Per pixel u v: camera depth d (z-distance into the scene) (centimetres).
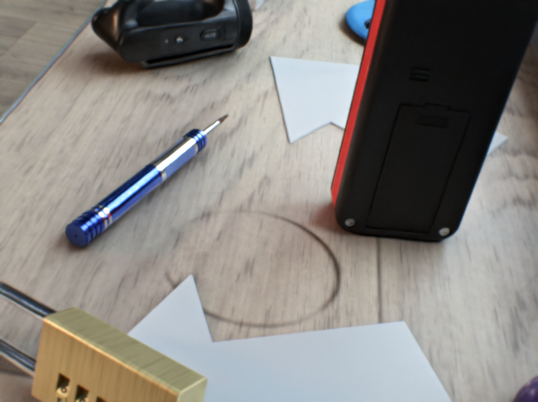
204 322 24.0
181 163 30.9
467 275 28.5
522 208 33.1
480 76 25.4
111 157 31.3
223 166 32.1
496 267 29.2
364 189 28.0
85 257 25.8
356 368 23.4
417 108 26.0
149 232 27.5
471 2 23.8
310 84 39.9
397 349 24.4
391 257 28.6
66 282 24.7
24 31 189.2
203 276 26.0
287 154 33.8
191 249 27.1
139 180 28.5
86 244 25.9
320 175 32.7
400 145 26.9
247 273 26.5
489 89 25.7
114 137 32.6
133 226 27.7
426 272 28.2
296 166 33.0
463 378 23.9
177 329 23.6
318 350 23.8
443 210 28.8
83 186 29.3
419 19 24.1
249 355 23.2
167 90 37.0
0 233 26.2
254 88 38.7
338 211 28.8
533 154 37.6
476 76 25.4
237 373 22.5
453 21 24.2
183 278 25.8
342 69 42.2
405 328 25.3
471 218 31.8
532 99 43.3
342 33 47.1
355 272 27.5
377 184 28.0
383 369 23.6
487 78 25.5
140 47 36.8
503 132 39.1
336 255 28.2
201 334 23.6
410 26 24.2
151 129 33.7
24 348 22.1
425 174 27.7
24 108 33.4
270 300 25.5
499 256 29.8
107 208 26.8
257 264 27.0
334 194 29.7
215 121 34.0
